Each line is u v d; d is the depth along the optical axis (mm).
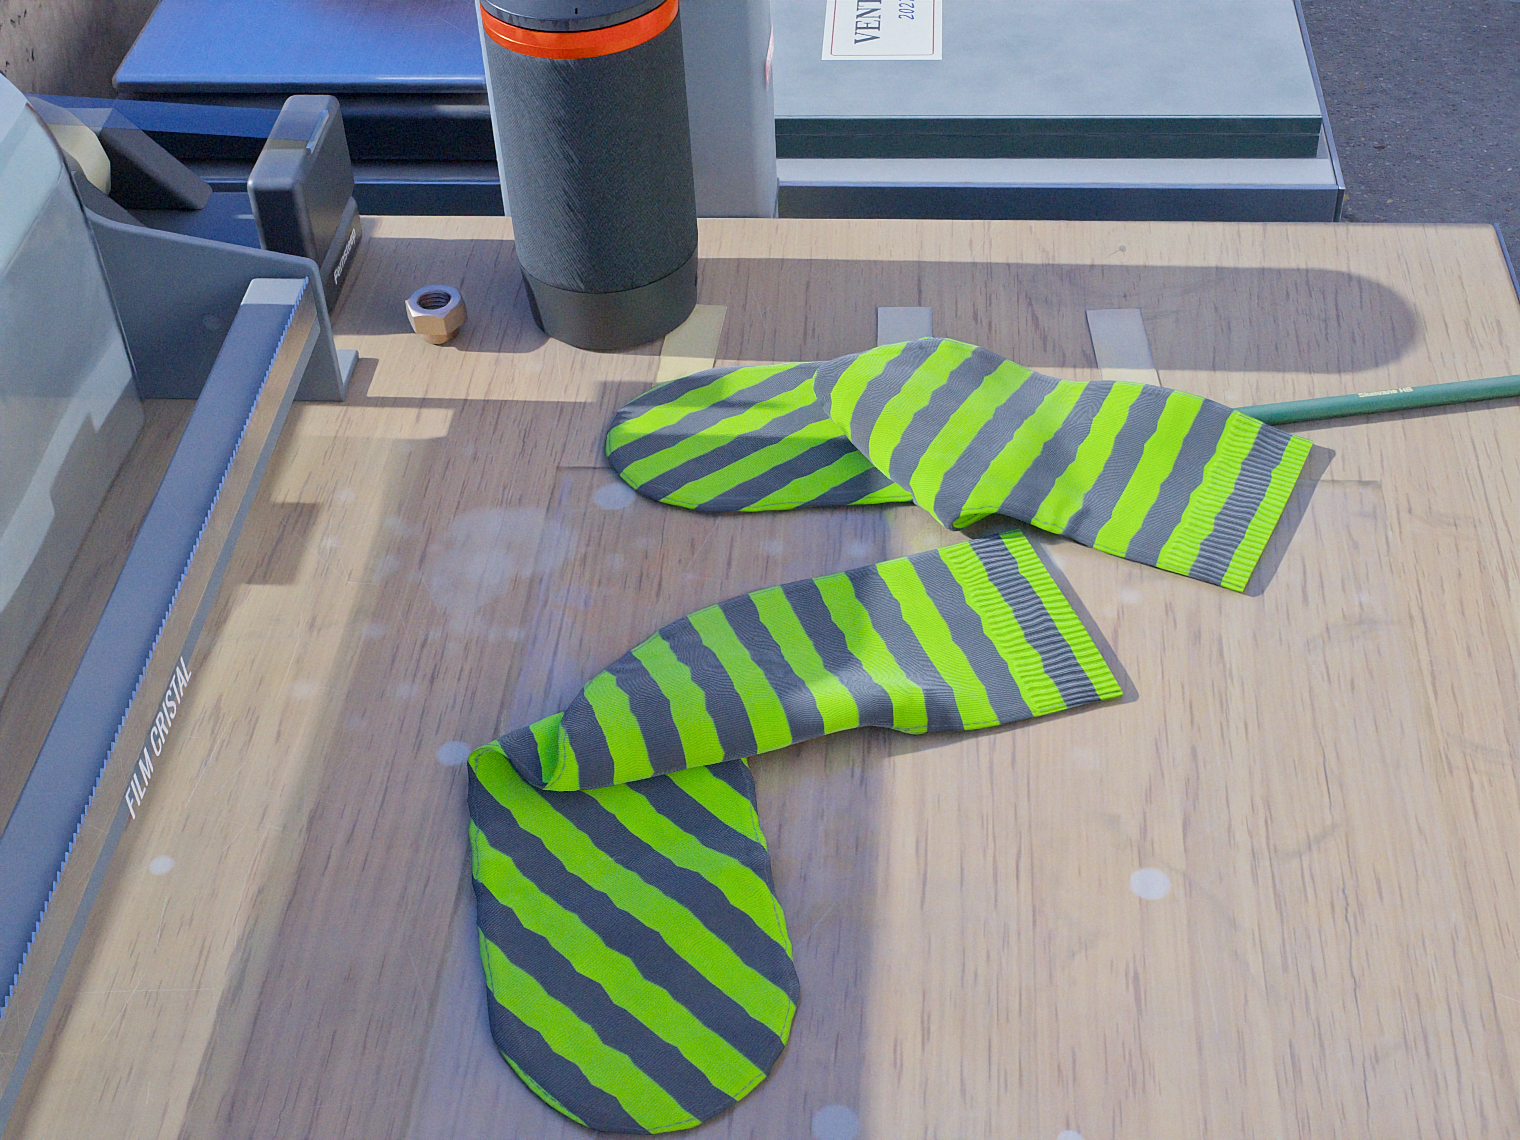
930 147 938
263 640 636
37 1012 490
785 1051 518
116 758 532
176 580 580
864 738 595
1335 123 2370
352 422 715
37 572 631
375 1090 515
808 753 592
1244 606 629
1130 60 959
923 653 615
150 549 590
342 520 677
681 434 698
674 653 614
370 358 742
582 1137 502
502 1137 503
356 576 656
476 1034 526
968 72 957
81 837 511
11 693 624
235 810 585
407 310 743
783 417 702
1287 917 542
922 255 776
